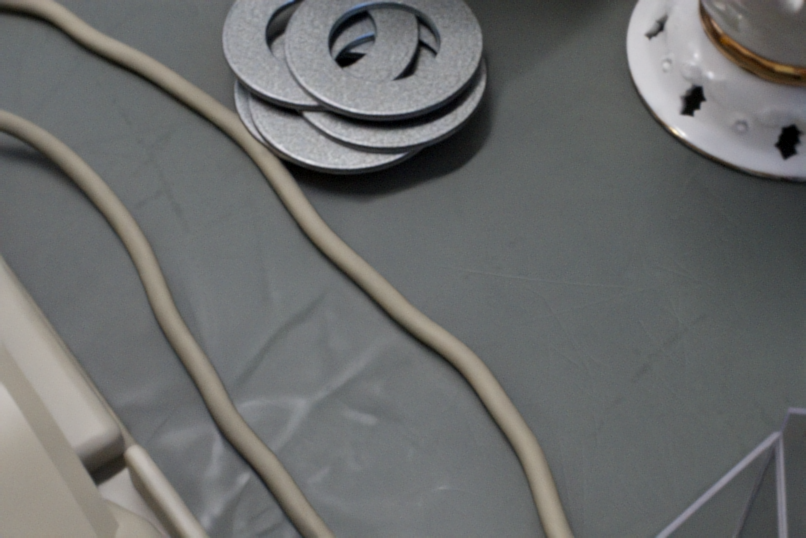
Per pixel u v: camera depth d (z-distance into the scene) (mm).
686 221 415
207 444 373
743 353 390
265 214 415
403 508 363
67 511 287
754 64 417
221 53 450
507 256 407
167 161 426
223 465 370
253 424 377
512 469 370
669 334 393
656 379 385
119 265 405
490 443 374
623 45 453
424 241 410
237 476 368
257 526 360
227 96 440
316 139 418
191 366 380
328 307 397
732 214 416
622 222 414
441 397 382
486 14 460
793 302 399
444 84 420
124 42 453
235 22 437
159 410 379
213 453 372
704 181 423
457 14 436
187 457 371
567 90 443
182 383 383
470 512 363
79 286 401
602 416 379
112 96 440
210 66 447
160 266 405
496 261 406
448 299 399
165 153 428
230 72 446
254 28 435
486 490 366
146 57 441
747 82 420
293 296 399
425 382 384
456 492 366
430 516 362
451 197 419
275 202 418
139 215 415
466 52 427
